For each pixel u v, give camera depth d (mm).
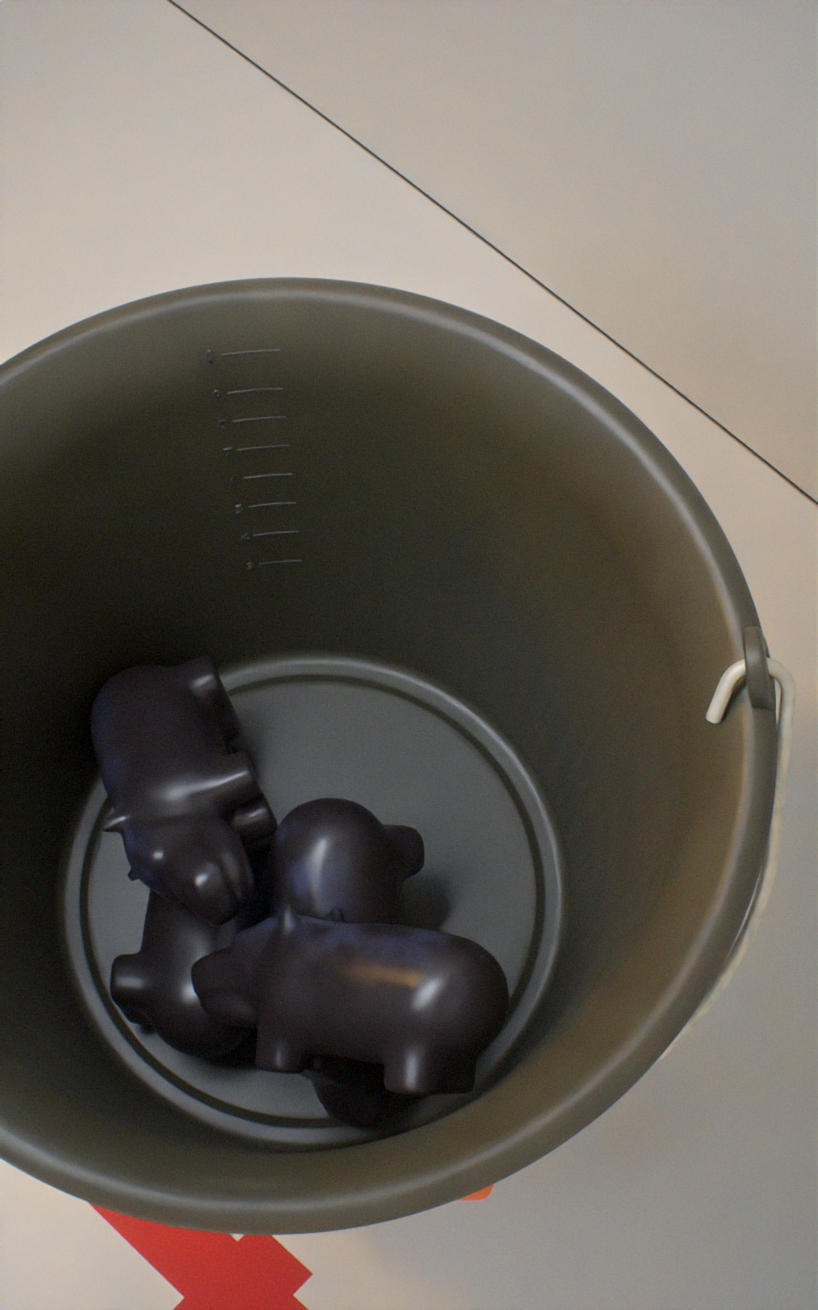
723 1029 935
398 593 930
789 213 843
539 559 842
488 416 793
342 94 1051
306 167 1075
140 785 872
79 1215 912
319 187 1071
